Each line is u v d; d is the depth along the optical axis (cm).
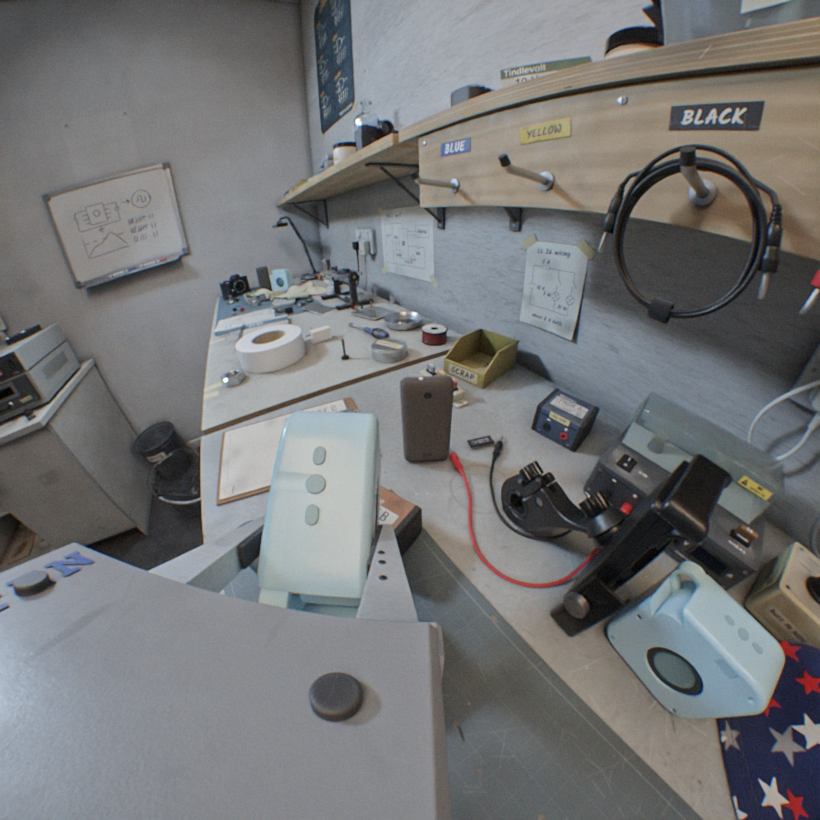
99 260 91.0
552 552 25.9
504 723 14.2
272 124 102.5
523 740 13.0
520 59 30.3
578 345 46.5
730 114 8.5
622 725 12.5
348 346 67.6
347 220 109.4
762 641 8.7
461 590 23.5
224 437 41.5
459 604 22.4
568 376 50.5
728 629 10.0
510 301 56.6
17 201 58.7
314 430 12.0
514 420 43.5
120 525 99.3
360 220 99.8
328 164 69.8
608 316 39.8
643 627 14.5
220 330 84.2
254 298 108.0
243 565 8.7
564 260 42.6
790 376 19.8
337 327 78.7
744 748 8.3
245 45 74.8
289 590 8.7
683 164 9.4
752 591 16.9
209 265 123.6
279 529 9.7
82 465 81.4
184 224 107.1
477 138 25.1
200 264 120.9
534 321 52.7
